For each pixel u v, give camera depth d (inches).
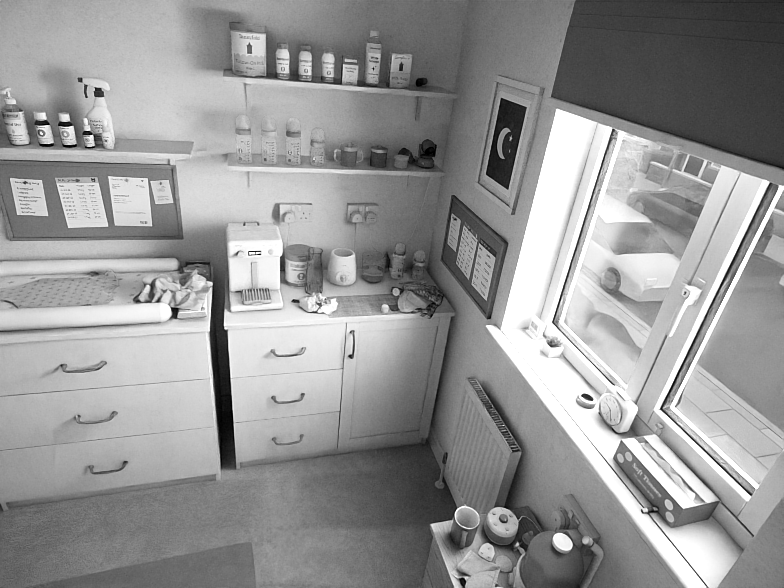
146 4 68.72
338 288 89.59
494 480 71.84
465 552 59.95
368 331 84.61
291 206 86.81
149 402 77.29
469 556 59.42
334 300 83.54
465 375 86.56
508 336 72.30
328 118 82.69
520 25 65.40
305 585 75.80
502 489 70.16
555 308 71.83
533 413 66.16
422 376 93.15
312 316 80.54
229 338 77.71
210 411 81.27
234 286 81.71
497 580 57.32
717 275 46.30
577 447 54.40
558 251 69.32
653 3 43.68
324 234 92.82
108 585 72.46
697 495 47.40
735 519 45.50
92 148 69.88
